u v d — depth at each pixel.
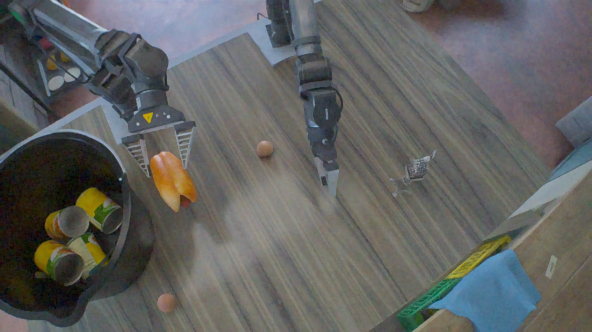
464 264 1.435
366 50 1.066
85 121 0.942
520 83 2.026
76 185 0.802
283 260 0.818
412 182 0.903
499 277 0.734
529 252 0.764
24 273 0.652
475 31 2.175
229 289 0.788
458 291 0.729
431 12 2.219
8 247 0.643
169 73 1.011
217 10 2.152
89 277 0.721
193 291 0.782
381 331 1.362
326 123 0.658
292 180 0.894
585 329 0.692
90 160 0.723
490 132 0.971
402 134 0.956
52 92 1.641
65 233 0.716
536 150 1.844
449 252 0.835
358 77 1.024
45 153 0.670
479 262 1.311
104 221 0.756
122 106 0.863
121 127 0.919
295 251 0.826
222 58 1.036
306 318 0.769
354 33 1.092
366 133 0.953
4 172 0.623
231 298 0.780
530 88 2.016
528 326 0.698
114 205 0.788
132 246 0.650
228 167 0.902
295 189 0.885
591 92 2.042
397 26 1.113
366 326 0.766
